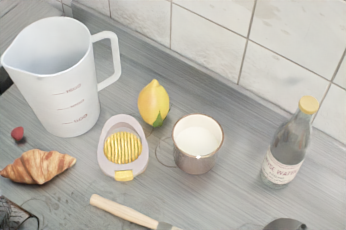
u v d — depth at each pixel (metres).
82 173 0.768
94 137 0.811
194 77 0.832
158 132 0.820
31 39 0.730
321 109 0.710
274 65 0.706
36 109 0.751
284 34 0.646
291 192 0.755
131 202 0.739
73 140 0.806
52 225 0.710
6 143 0.798
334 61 0.622
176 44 0.824
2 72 0.893
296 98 0.729
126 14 0.850
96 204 0.720
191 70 0.822
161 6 0.771
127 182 0.760
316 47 0.625
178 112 0.847
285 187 0.760
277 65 0.702
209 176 0.771
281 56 0.682
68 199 0.738
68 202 0.735
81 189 0.750
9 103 0.850
